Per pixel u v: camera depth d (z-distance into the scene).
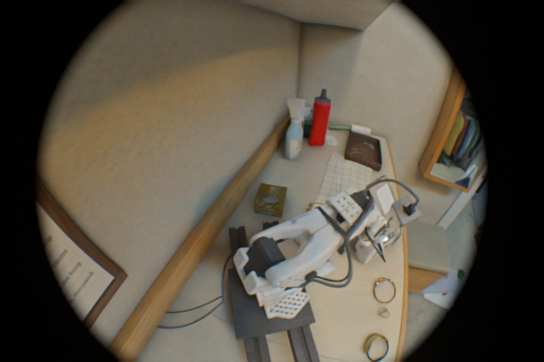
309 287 0.385
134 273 0.271
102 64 0.146
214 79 0.353
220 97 0.392
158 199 0.304
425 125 0.761
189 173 0.370
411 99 0.728
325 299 0.360
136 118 0.222
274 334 0.310
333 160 0.726
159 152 0.282
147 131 0.247
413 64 0.620
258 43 0.460
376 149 0.804
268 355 0.250
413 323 0.858
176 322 0.317
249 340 0.272
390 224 0.238
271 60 0.573
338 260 0.430
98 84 0.152
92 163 0.176
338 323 0.316
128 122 0.212
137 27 0.163
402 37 0.568
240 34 0.372
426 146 0.817
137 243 0.272
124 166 0.225
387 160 0.748
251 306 0.318
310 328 0.286
